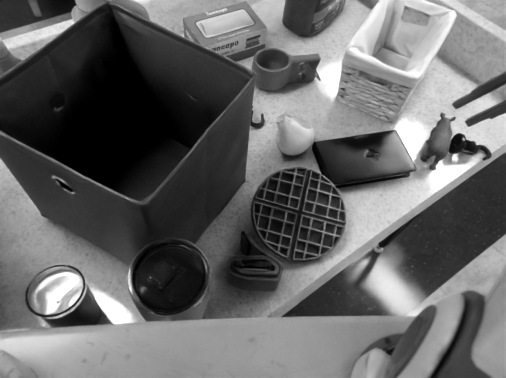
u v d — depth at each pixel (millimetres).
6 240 784
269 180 815
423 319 311
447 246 1767
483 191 1922
